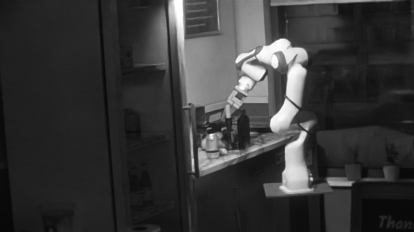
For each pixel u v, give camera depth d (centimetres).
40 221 474.0
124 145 452.9
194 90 637.5
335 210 668.4
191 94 634.2
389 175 645.6
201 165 537.8
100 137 453.6
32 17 463.4
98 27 448.1
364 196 411.0
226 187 551.4
